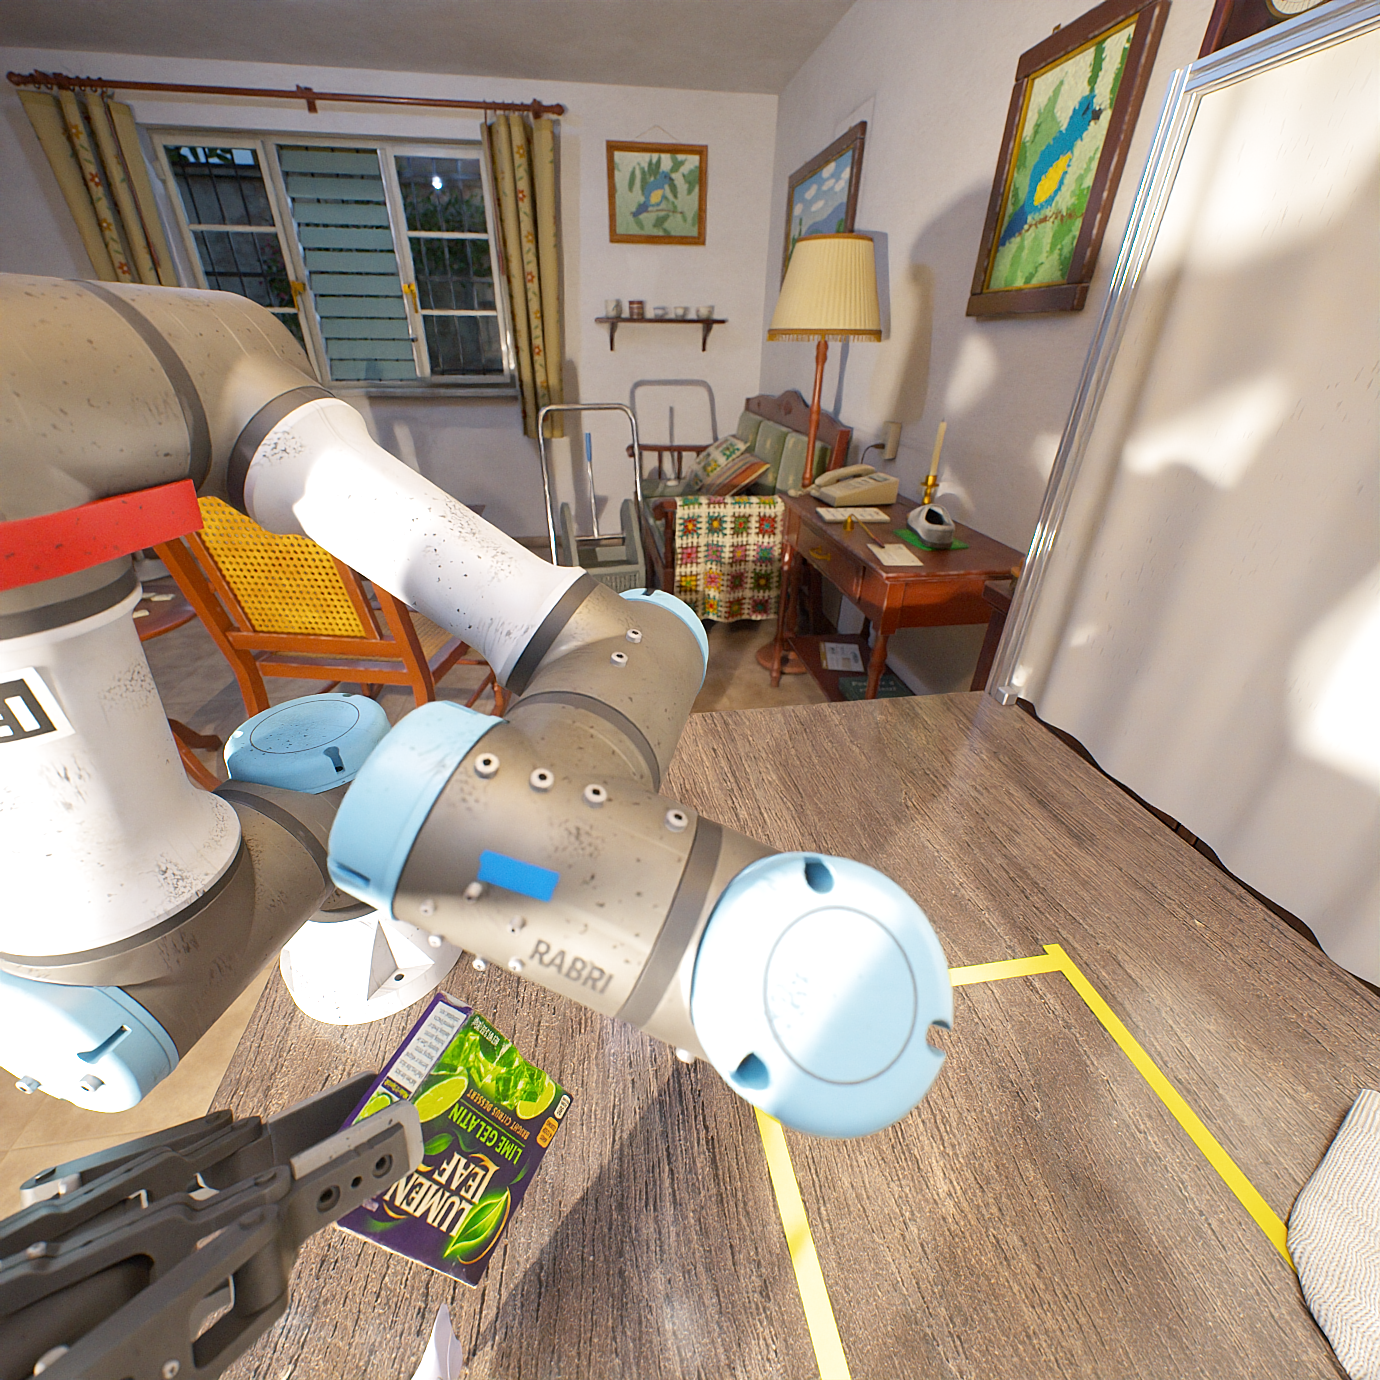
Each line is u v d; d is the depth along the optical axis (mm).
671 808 178
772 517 2454
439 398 3505
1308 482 476
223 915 274
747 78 2865
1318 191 450
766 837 580
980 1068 397
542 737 181
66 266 3000
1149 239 567
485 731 173
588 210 3178
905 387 2032
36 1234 170
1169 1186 342
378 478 239
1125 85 1137
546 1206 332
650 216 3218
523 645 238
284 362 245
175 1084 1110
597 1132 363
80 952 233
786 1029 136
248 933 295
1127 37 1148
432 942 162
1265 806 514
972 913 505
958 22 1649
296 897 322
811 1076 134
